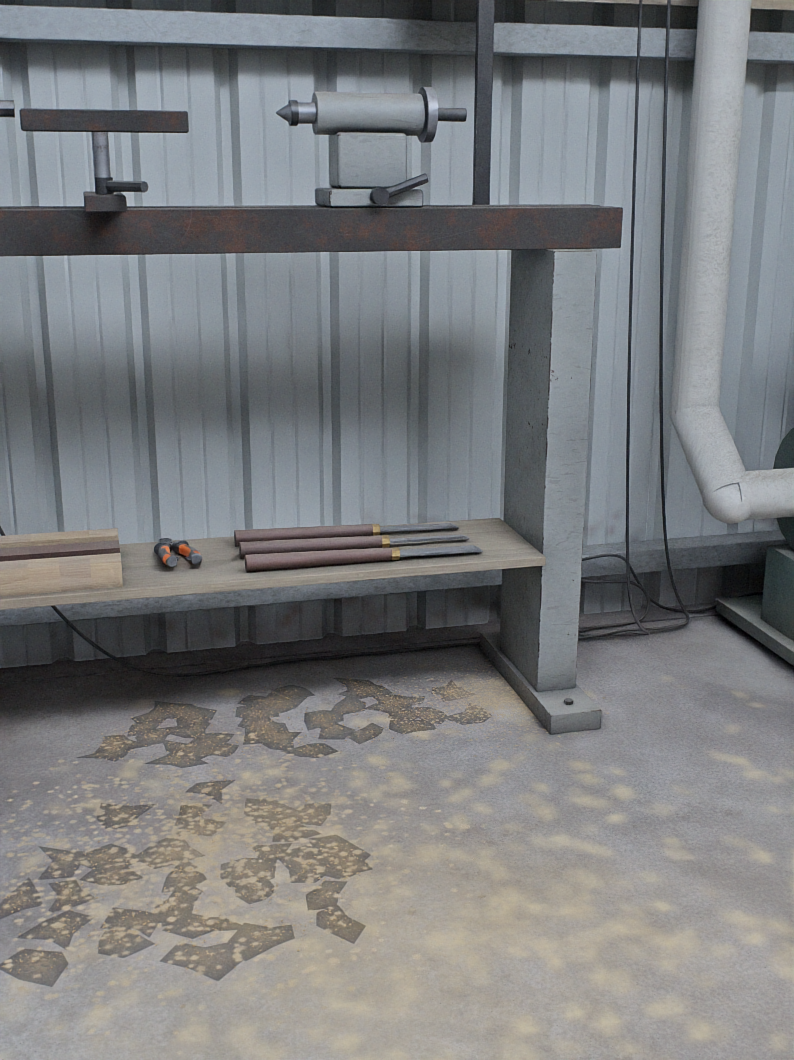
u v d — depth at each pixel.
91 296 2.344
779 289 2.714
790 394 2.796
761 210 2.660
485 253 2.519
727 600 2.769
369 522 2.620
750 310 2.727
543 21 2.418
